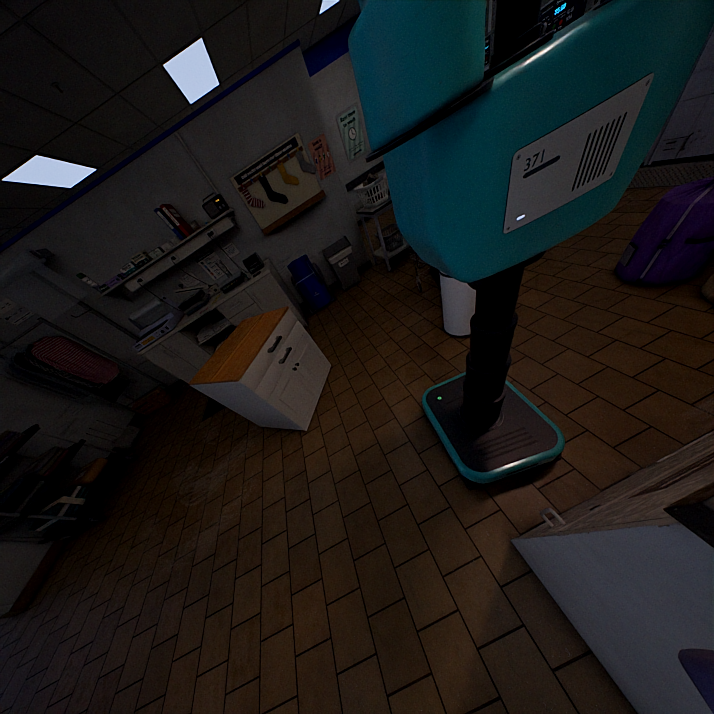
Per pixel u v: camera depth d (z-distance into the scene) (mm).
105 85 2101
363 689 794
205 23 2141
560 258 1780
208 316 3049
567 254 1775
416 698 734
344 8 3227
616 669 545
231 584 1226
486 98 233
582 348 1244
